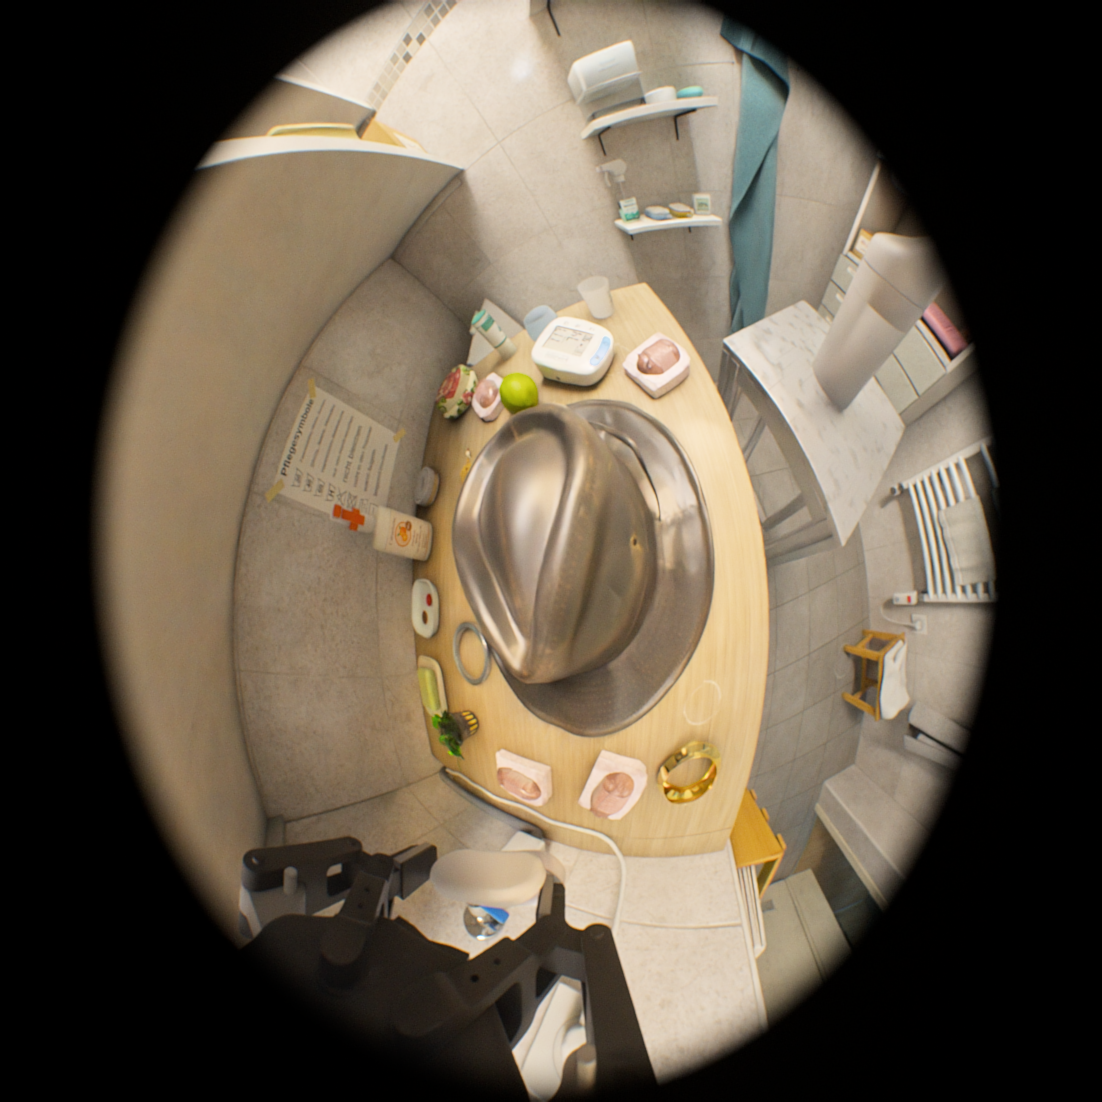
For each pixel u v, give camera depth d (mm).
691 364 212
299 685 133
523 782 207
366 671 283
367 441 351
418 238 276
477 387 373
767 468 684
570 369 267
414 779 277
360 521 252
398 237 210
